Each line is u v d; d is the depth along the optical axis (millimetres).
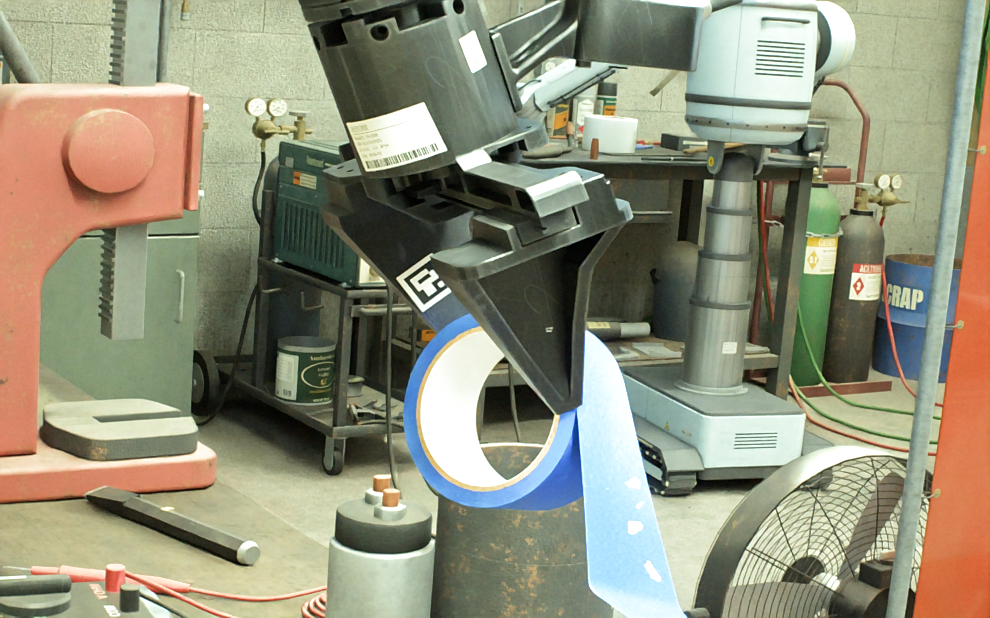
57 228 1247
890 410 5674
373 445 4797
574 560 821
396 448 4783
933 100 6487
